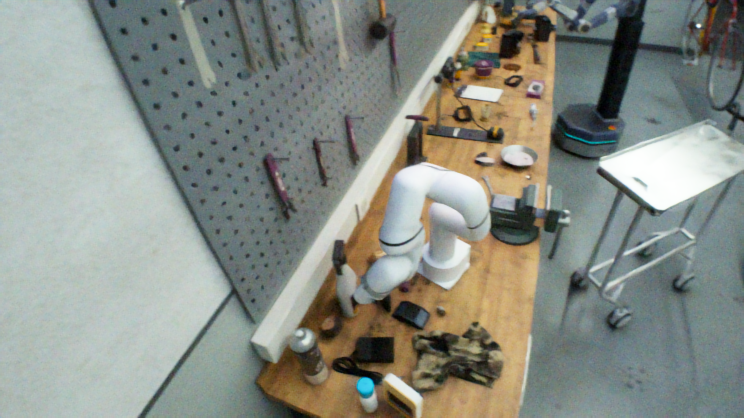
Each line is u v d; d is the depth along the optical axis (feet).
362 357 3.366
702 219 7.859
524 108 6.400
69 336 1.618
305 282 3.370
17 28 1.210
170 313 2.197
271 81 2.614
